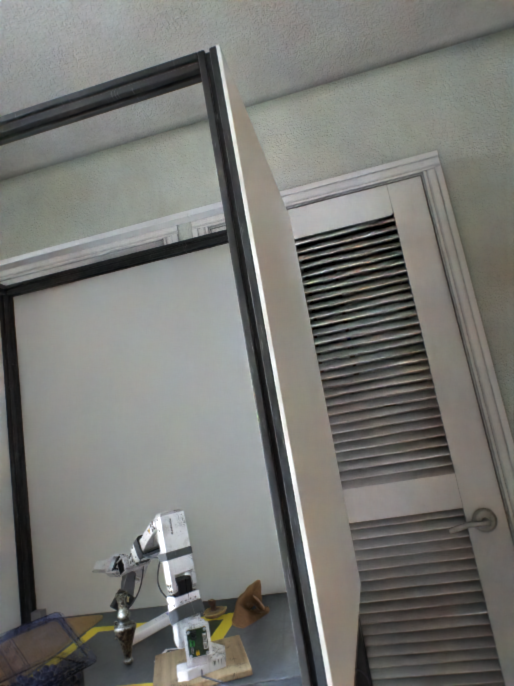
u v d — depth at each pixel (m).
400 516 1.508
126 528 1.349
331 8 1.447
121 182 1.880
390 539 1.502
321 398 1.191
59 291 1.510
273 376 0.649
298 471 0.649
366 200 1.664
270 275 0.769
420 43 1.645
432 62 1.687
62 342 1.480
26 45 1.396
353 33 1.554
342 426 1.586
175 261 1.440
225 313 1.382
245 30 1.473
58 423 1.442
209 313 1.393
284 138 1.762
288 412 0.668
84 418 1.427
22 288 1.505
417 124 1.665
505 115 1.606
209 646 0.845
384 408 1.572
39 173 1.969
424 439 1.536
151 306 1.435
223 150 0.722
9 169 1.938
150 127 1.833
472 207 1.583
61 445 1.429
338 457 1.568
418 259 1.596
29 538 1.397
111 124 1.781
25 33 1.358
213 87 0.742
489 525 1.383
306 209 1.705
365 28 1.542
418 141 1.655
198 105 1.760
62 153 1.896
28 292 1.526
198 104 1.755
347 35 1.558
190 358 1.384
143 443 1.376
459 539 1.466
